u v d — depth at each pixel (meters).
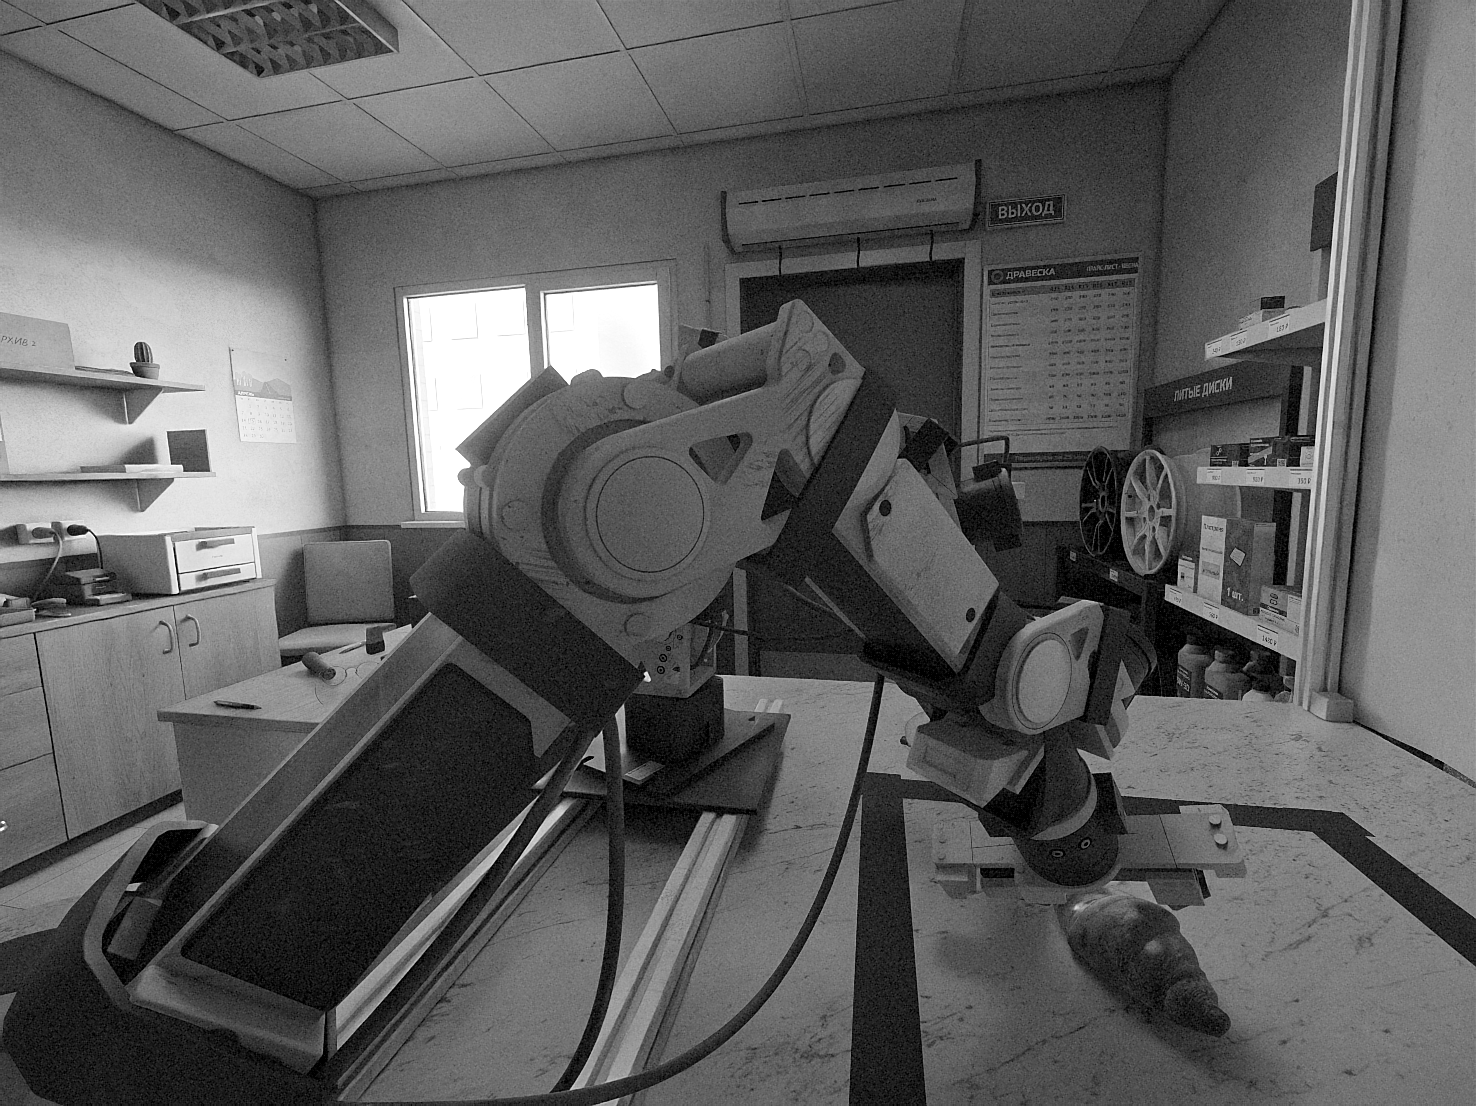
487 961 0.407
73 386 2.399
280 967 0.142
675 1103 0.313
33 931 0.153
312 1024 0.148
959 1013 0.360
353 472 3.580
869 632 0.294
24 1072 0.119
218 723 1.254
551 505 0.173
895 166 2.780
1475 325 0.602
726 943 0.417
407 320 3.420
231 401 2.986
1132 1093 0.312
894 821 0.555
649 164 3.010
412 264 3.342
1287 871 0.476
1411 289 0.667
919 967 0.394
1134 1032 0.345
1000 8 2.117
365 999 0.344
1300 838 0.517
